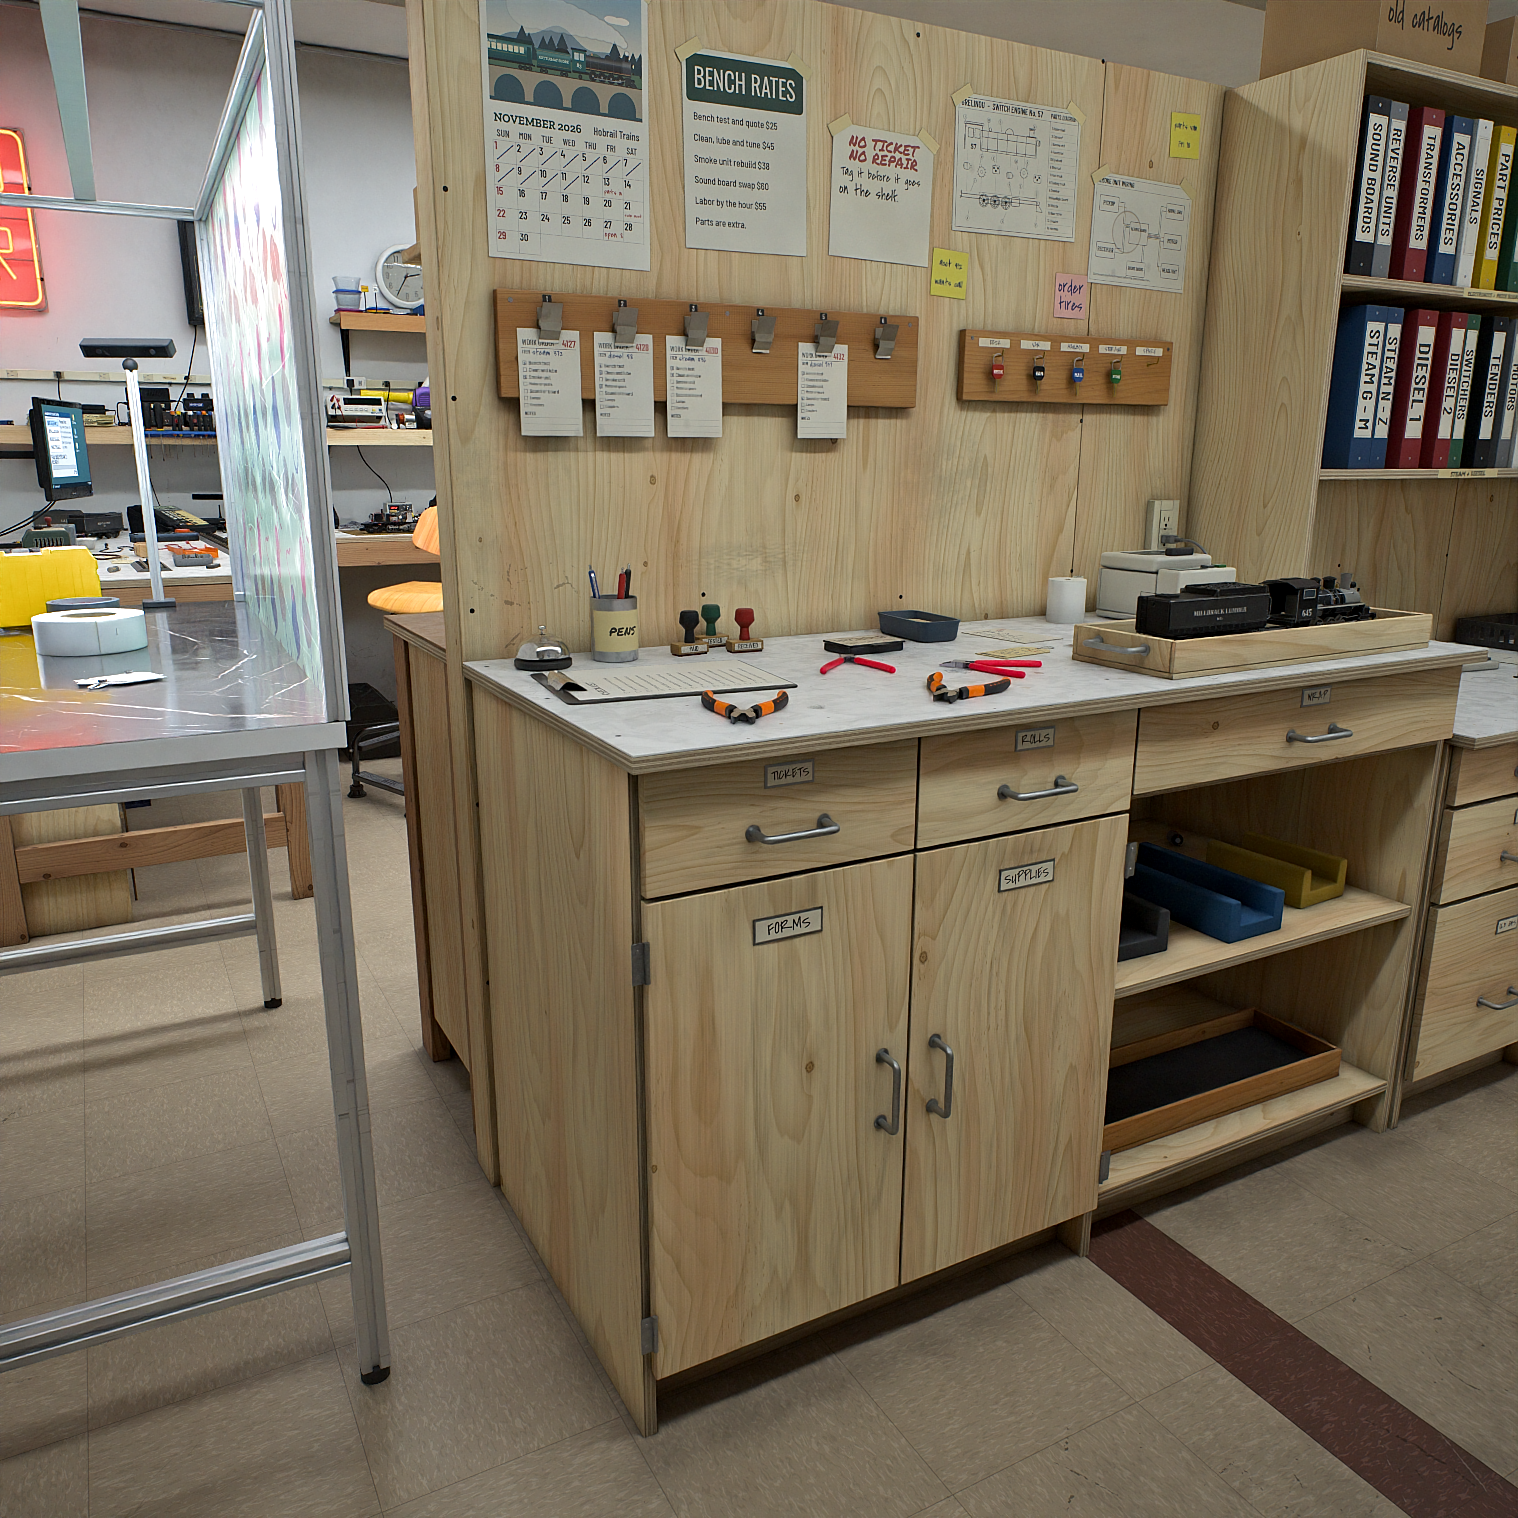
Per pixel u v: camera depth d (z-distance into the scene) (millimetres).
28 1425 1551
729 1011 1426
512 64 1672
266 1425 1552
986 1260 1855
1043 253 2173
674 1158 1434
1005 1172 1721
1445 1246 1907
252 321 1800
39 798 1283
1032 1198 1762
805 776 1403
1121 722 1635
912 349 2060
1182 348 2383
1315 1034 2286
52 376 4559
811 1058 1502
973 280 2114
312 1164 2120
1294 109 2168
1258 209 2256
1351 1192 2046
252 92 1505
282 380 1562
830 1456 1506
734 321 1892
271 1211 1988
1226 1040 2303
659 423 1892
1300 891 2090
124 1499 1442
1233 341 2338
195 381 4791
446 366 1719
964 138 2041
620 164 1773
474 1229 1944
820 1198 1561
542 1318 1744
